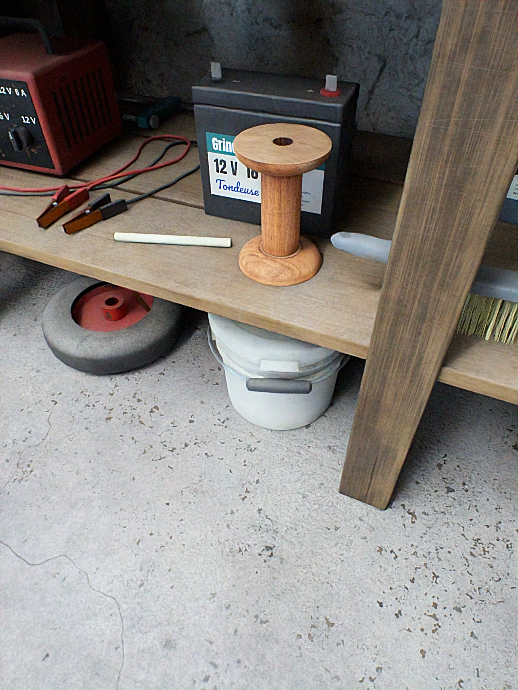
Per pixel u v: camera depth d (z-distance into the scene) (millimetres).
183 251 603
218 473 711
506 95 289
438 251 375
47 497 686
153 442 750
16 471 715
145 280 563
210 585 602
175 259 591
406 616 576
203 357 877
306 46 923
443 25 279
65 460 728
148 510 672
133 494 689
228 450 739
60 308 867
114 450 740
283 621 573
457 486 695
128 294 938
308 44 920
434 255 378
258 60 977
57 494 689
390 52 876
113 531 651
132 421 778
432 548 633
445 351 438
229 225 645
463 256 369
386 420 535
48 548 635
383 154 796
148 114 860
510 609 581
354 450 599
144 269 577
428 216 359
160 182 731
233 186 615
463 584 601
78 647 555
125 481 703
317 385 698
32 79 632
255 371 664
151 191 701
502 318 476
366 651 551
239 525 656
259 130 506
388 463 588
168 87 1099
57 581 606
